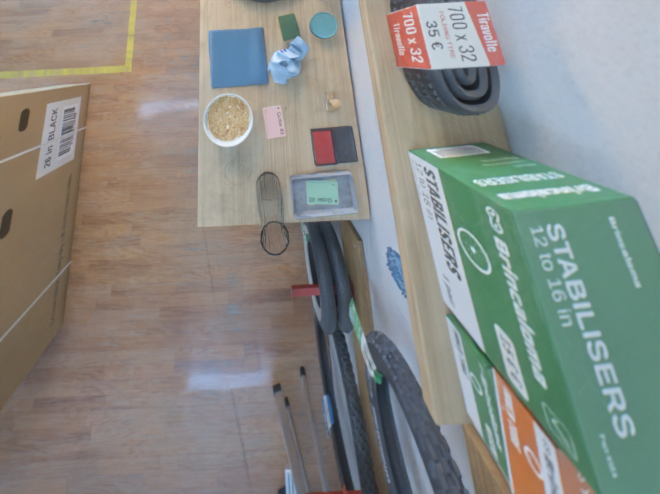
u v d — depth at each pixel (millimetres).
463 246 221
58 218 1253
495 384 204
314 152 688
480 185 208
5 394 958
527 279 168
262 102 727
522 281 171
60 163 1284
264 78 730
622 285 163
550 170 220
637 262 167
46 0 1702
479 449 341
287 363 1206
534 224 172
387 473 495
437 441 372
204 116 661
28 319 1067
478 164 243
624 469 142
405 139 295
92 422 1156
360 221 746
